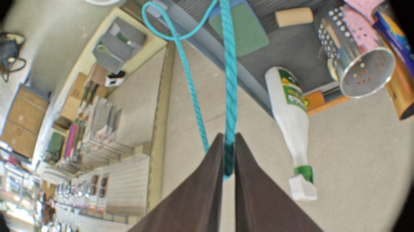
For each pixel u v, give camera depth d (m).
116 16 1.023
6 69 1.077
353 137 0.419
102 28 1.086
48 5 0.948
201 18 0.312
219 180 0.068
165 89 1.067
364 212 0.319
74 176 1.633
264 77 0.439
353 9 0.215
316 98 0.453
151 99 1.073
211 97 0.859
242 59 0.395
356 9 0.209
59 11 1.027
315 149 0.491
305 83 0.448
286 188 0.506
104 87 1.579
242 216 0.052
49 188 2.141
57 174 1.468
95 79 1.244
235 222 0.069
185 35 0.314
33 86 1.737
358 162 0.386
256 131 0.649
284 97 0.361
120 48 1.161
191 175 0.061
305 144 0.341
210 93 0.873
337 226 0.357
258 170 0.061
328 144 0.468
